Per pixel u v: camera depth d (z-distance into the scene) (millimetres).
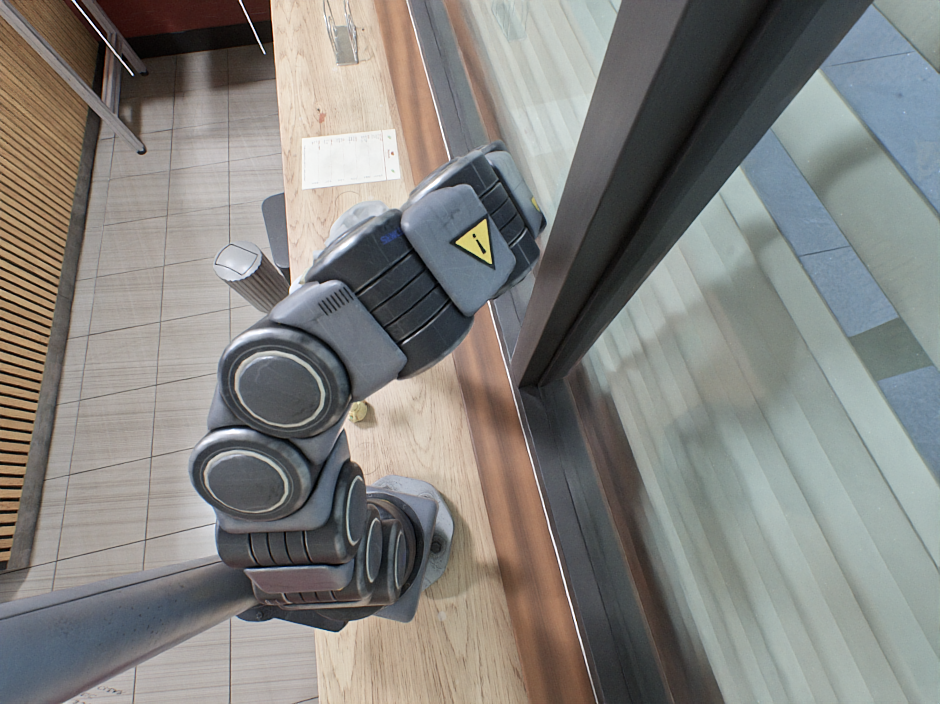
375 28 996
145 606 221
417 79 884
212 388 1606
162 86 2244
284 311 156
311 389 161
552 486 531
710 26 137
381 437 627
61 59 1647
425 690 511
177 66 2305
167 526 1420
